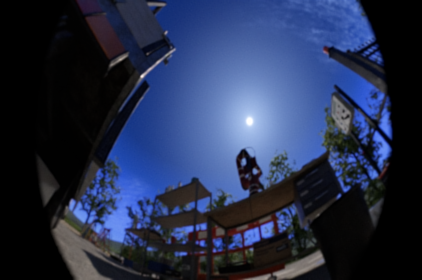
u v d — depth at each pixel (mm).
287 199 1446
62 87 317
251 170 1740
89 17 151
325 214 305
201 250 1573
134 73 318
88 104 428
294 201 1416
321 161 1071
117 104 367
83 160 674
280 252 923
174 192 2248
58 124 421
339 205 265
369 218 172
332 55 981
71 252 364
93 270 368
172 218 1929
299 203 1081
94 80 372
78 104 420
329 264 231
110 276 466
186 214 1793
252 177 1632
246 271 944
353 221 204
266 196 1337
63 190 389
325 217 301
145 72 353
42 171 153
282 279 976
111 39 218
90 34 160
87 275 256
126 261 1863
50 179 184
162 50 500
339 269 182
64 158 410
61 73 265
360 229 175
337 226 246
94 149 493
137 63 324
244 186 1784
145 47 378
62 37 147
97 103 432
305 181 1099
